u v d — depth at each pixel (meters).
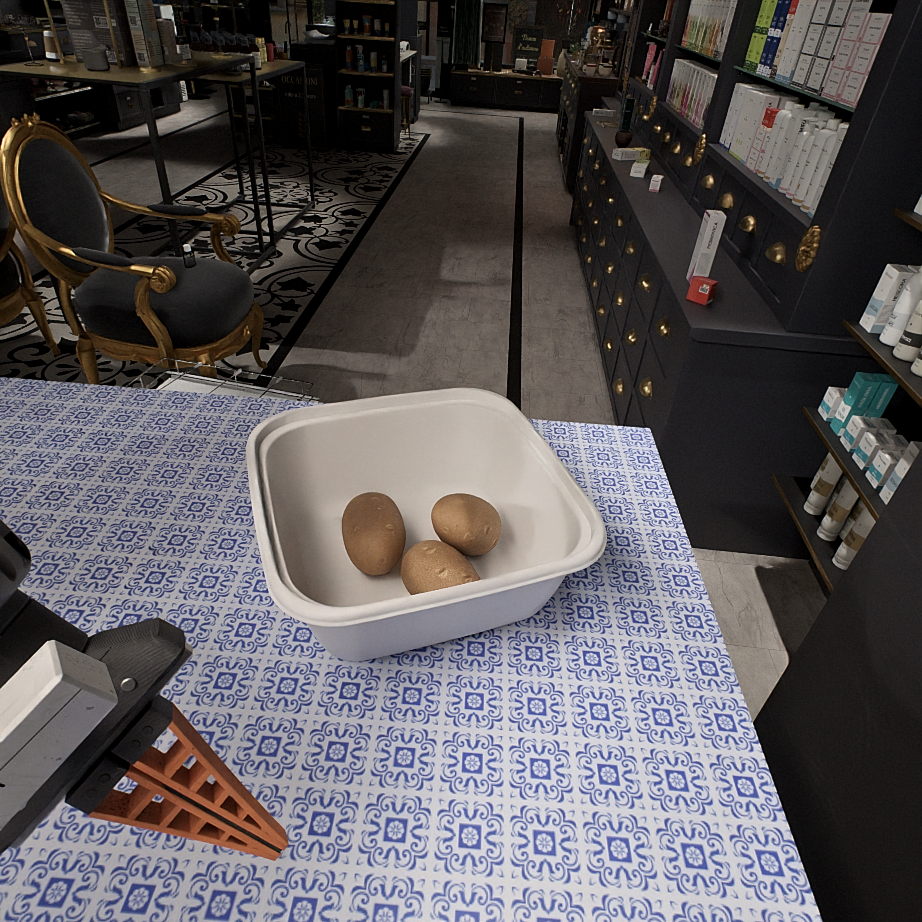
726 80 2.316
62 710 0.213
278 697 0.575
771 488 1.914
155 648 0.284
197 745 0.304
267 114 6.829
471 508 0.649
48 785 0.271
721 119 2.390
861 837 0.640
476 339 3.229
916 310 1.285
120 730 0.290
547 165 6.569
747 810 0.519
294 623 0.641
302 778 0.518
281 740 0.543
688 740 0.565
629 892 0.467
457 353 3.094
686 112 2.928
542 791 0.521
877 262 1.504
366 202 5.094
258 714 0.561
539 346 3.207
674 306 1.884
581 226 4.258
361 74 6.189
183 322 2.198
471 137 7.544
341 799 0.507
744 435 1.813
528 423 0.725
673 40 3.194
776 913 0.462
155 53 2.814
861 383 1.451
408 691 0.587
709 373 1.708
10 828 0.267
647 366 2.130
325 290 3.619
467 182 5.807
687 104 2.909
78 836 0.476
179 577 0.681
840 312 1.582
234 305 2.347
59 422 0.895
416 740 0.550
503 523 0.757
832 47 1.643
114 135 6.462
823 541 1.550
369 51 6.316
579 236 4.311
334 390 2.748
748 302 1.769
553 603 0.682
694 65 2.955
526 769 0.535
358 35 6.041
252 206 4.822
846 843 0.662
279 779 0.517
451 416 0.785
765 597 1.929
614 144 3.545
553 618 0.666
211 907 0.445
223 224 2.518
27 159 2.076
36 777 0.215
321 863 0.470
